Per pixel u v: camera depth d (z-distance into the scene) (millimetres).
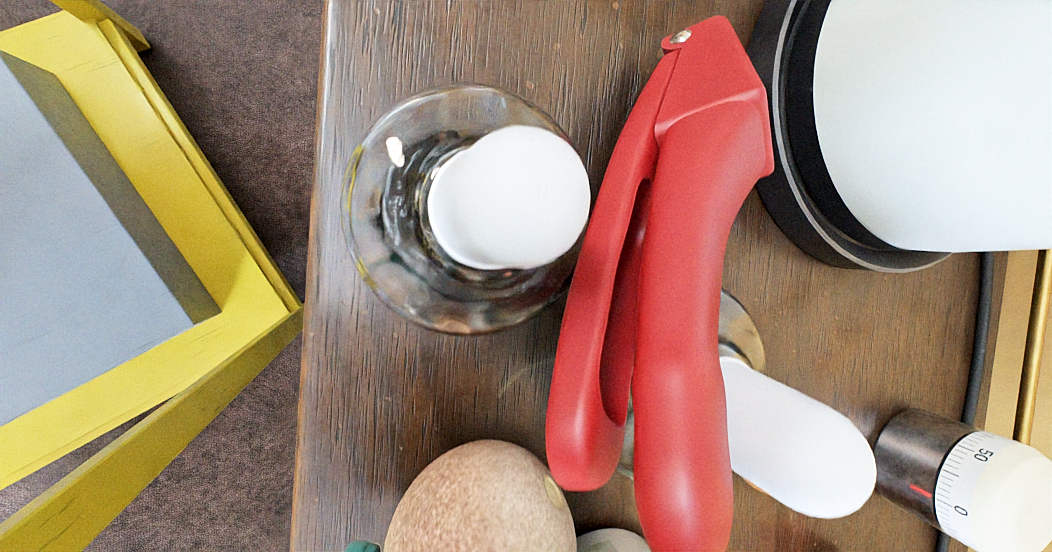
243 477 871
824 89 189
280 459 888
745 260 230
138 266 590
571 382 113
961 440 235
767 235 233
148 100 666
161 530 837
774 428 112
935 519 236
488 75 185
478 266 119
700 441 92
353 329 176
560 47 193
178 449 317
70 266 569
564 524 152
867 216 201
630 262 165
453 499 142
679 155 141
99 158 616
